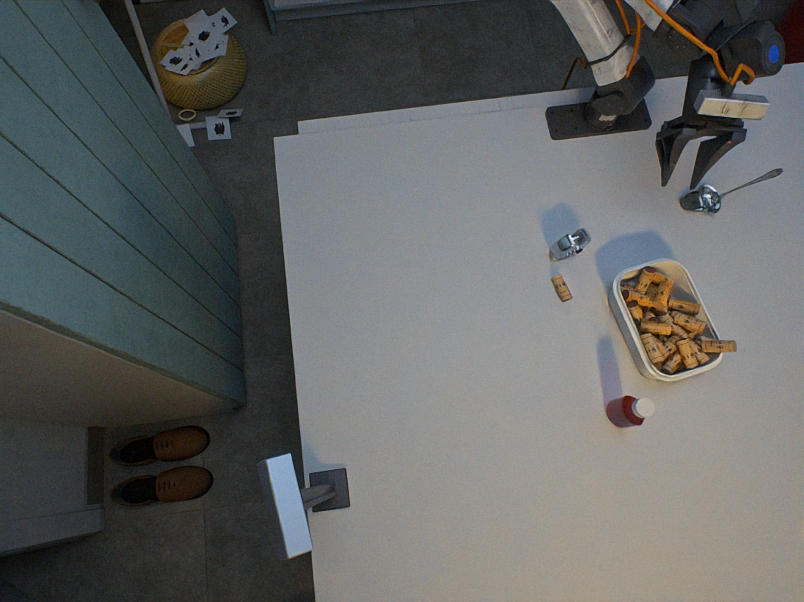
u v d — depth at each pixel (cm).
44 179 74.3
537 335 100.1
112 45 101.9
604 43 94.8
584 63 114.8
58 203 77.0
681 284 98.7
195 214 139.9
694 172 93.6
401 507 91.7
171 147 127.9
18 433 134.5
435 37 216.6
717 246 105.3
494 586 88.6
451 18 219.2
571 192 108.1
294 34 216.1
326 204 106.7
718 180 109.2
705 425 96.0
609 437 95.3
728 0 223.3
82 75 88.8
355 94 208.9
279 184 107.8
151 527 166.2
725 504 92.5
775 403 97.2
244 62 209.2
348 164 109.2
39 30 77.8
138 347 96.9
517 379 97.8
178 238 124.9
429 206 106.9
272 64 212.2
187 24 196.9
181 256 125.4
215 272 151.5
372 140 110.7
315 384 97.2
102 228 89.1
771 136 112.1
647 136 111.7
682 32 80.0
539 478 93.3
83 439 162.7
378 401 96.5
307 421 95.4
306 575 163.1
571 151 110.6
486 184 108.3
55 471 147.3
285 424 175.0
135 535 165.6
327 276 102.7
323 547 89.9
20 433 135.2
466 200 107.3
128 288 95.9
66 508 150.2
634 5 85.3
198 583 162.2
